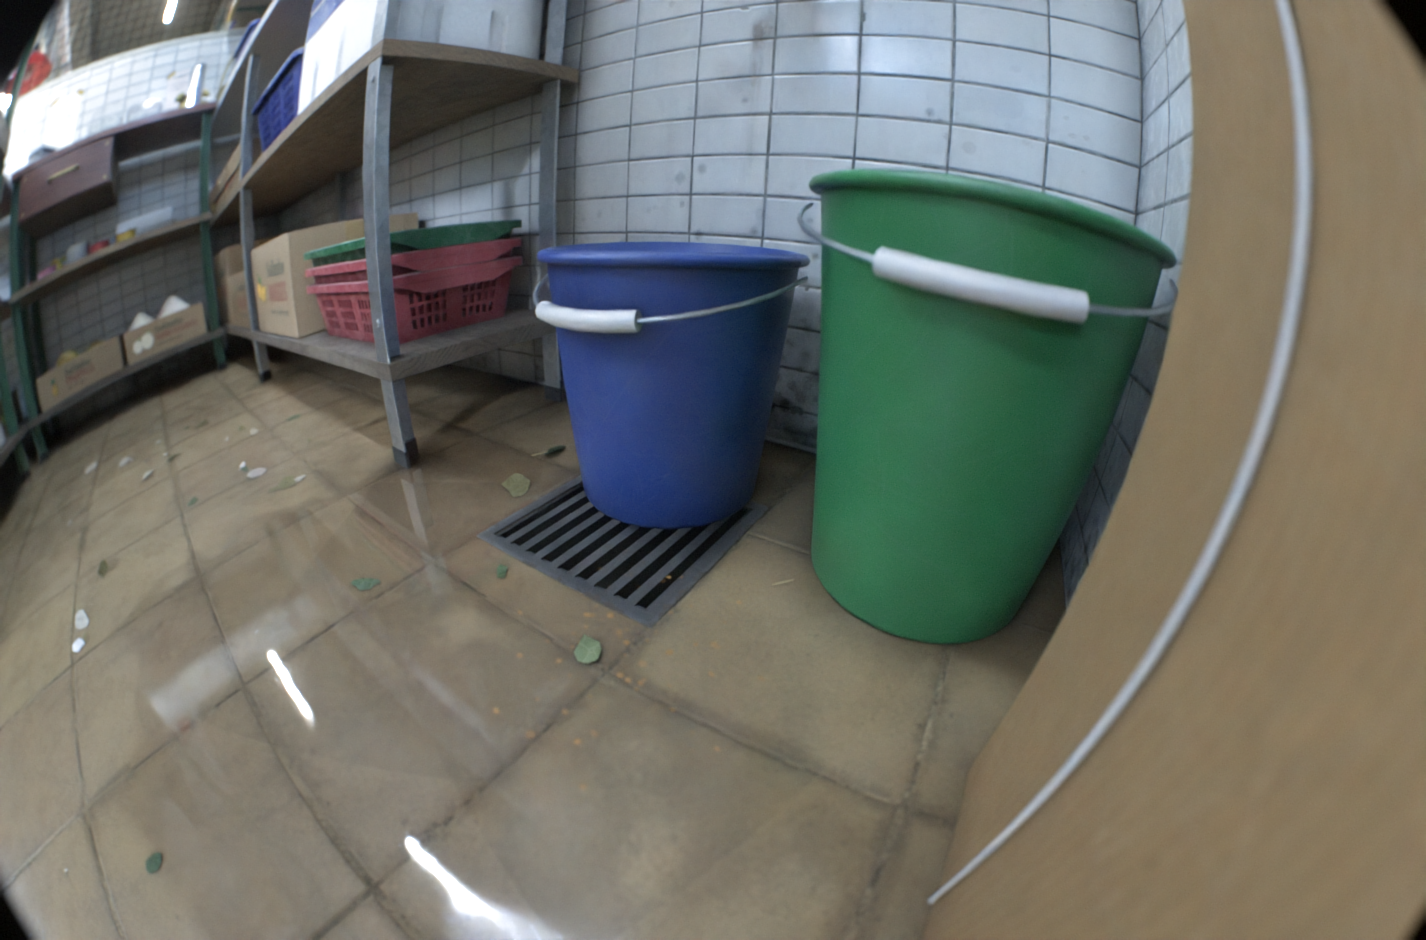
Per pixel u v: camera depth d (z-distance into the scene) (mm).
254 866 141
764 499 525
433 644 318
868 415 300
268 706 236
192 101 570
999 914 111
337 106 419
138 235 614
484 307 728
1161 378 133
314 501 464
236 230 1119
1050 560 446
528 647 328
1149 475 133
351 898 152
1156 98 238
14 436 319
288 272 611
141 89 450
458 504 482
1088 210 175
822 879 200
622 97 542
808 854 213
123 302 783
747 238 556
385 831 192
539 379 823
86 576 262
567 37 529
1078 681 146
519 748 257
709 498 458
